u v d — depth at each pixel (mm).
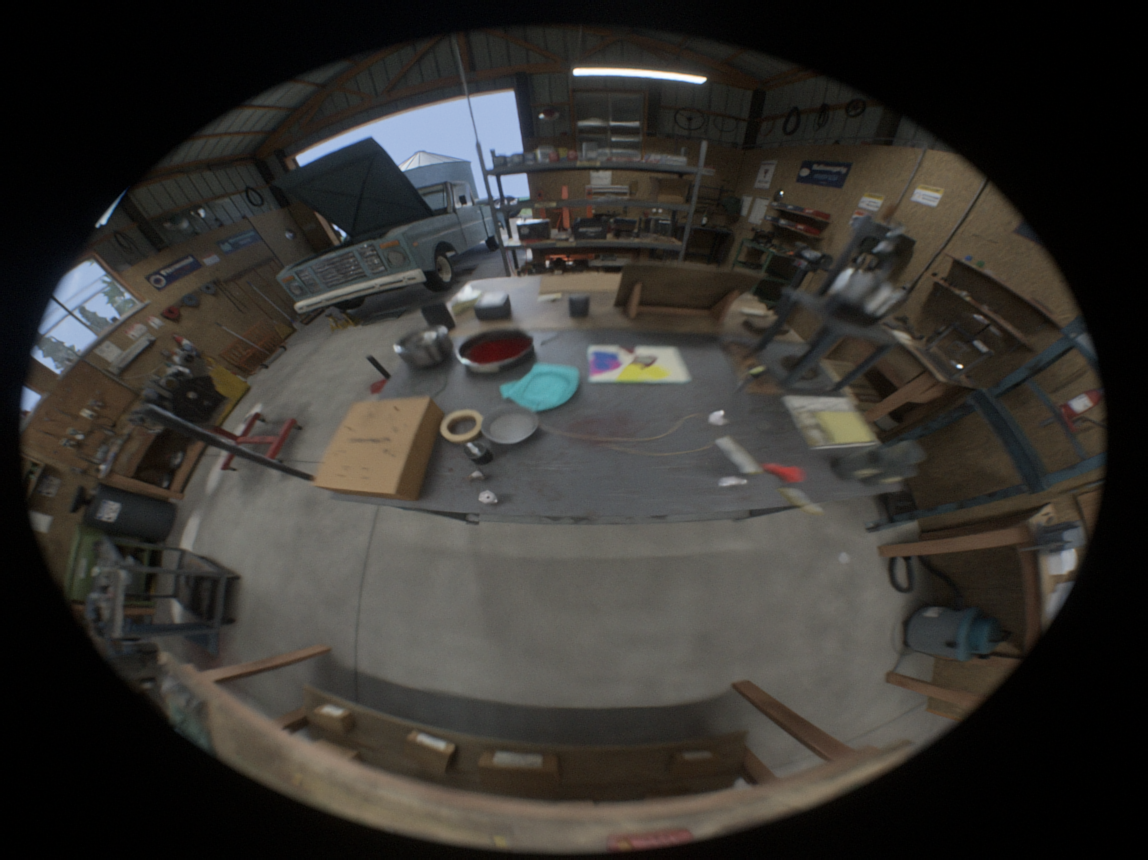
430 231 2016
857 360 1504
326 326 2989
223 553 1093
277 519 1285
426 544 1216
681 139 1493
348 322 2785
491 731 597
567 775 340
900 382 912
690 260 3532
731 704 611
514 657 868
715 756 321
